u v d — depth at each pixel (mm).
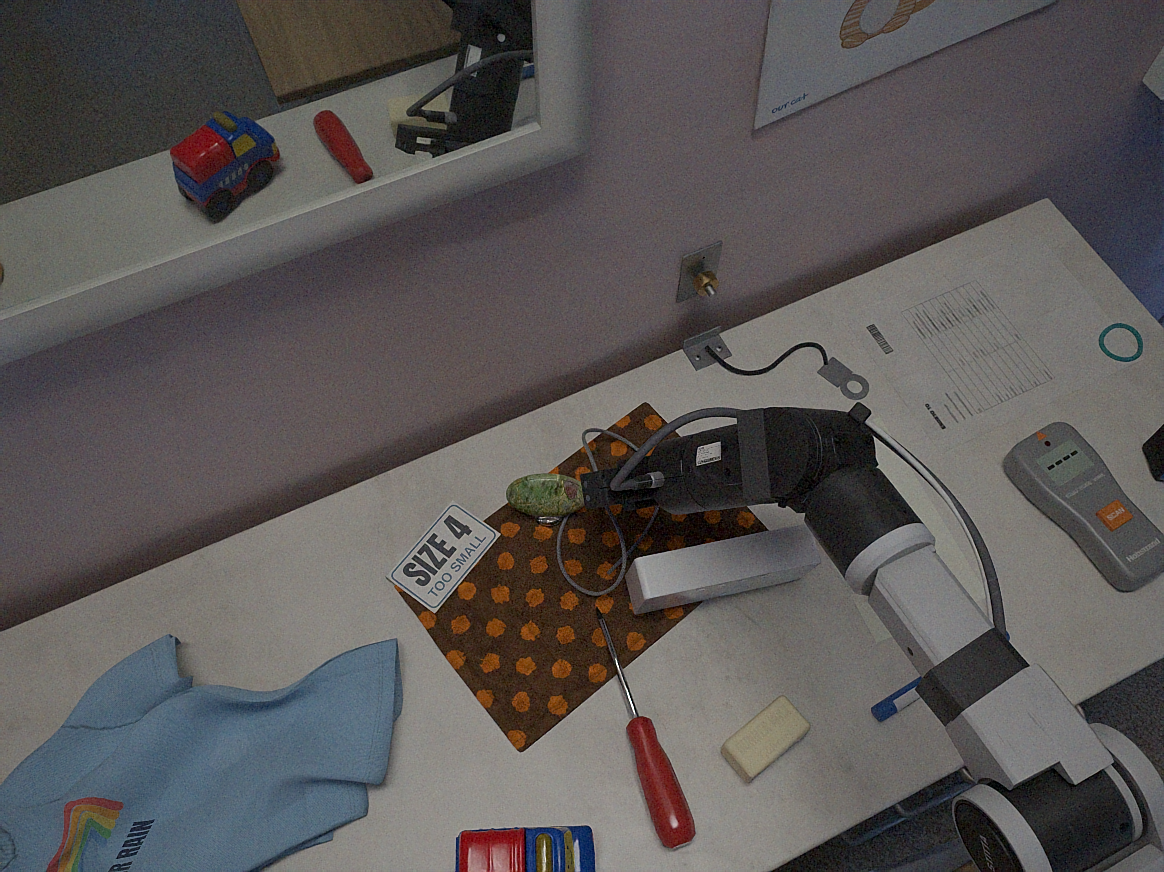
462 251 766
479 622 872
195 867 748
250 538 911
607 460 943
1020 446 921
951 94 889
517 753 827
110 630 872
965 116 929
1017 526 920
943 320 1020
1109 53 952
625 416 965
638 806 808
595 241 831
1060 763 534
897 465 946
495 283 817
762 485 655
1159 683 1681
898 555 606
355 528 916
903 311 1025
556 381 993
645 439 954
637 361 1034
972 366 996
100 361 690
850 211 977
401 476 940
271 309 724
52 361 670
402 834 798
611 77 685
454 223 736
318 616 878
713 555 828
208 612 879
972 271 1048
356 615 879
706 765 823
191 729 805
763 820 804
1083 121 1039
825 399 979
